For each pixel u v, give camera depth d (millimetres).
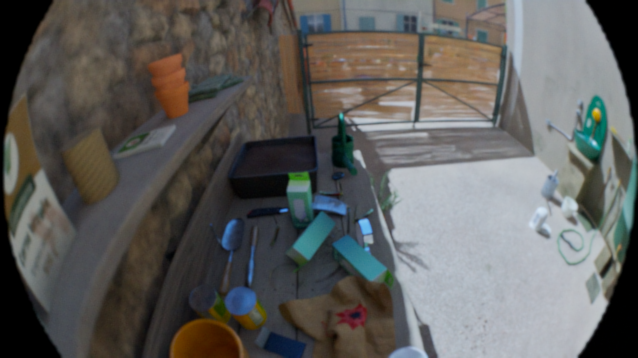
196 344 413
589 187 1456
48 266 102
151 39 486
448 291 1331
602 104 1007
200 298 477
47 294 79
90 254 151
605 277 610
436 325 1149
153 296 434
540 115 2342
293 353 446
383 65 2978
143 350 291
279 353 445
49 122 187
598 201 1249
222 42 1000
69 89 233
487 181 2246
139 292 385
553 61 1784
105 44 308
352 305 532
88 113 297
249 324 481
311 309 525
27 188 88
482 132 3263
